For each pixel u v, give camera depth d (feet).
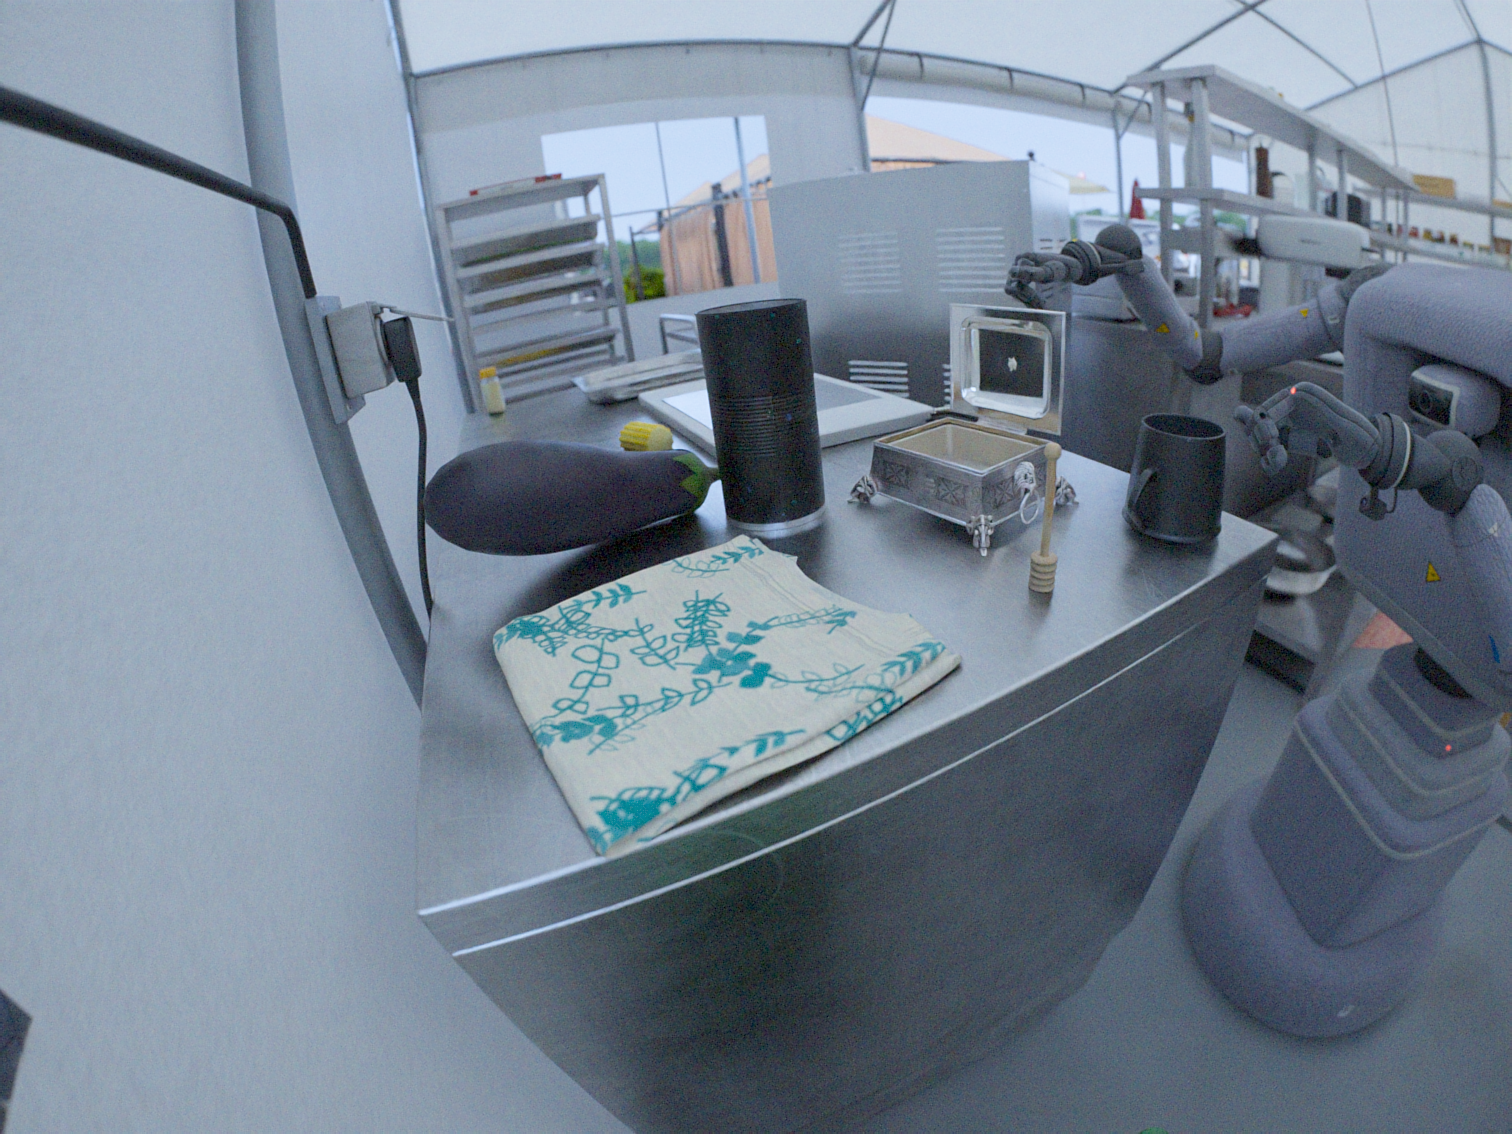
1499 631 1.013
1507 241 5.989
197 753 0.743
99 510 0.619
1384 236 5.251
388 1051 0.903
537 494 1.669
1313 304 2.205
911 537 1.781
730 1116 1.599
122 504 0.683
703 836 0.981
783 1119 1.790
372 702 1.657
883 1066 1.877
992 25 7.271
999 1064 2.619
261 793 0.902
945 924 1.482
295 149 1.741
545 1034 1.059
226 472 1.071
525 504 1.654
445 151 6.362
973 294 4.381
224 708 0.871
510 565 1.947
